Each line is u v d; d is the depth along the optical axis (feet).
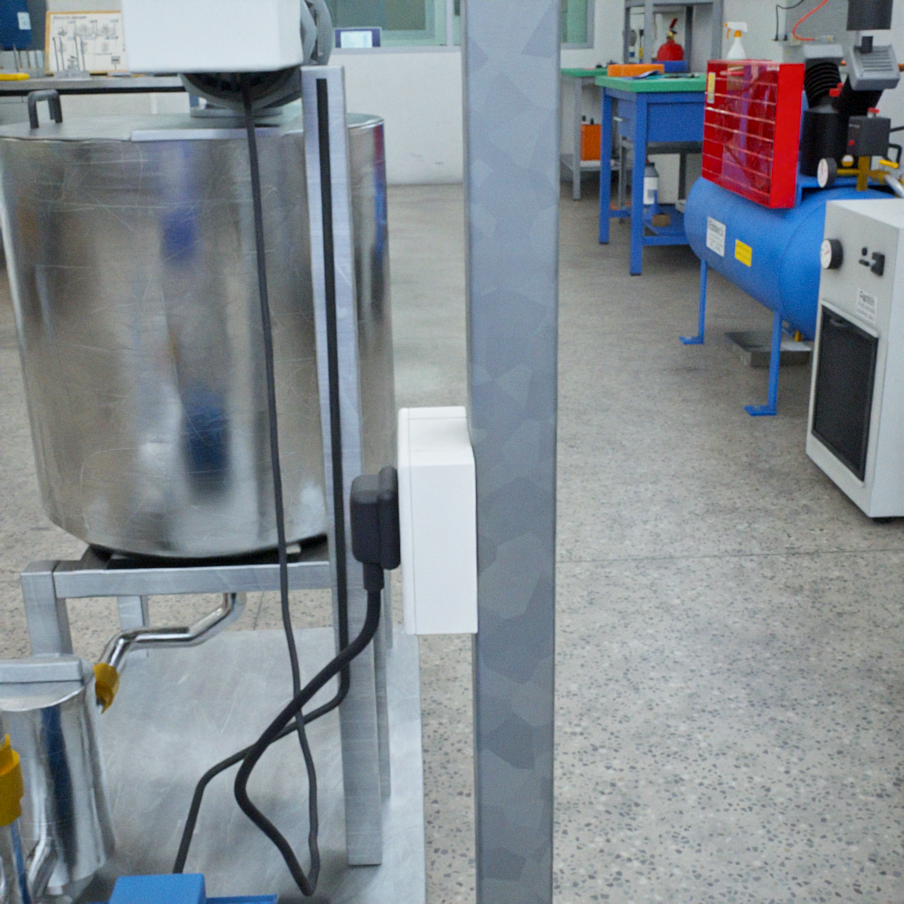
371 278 4.505
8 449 9.919
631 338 13.124
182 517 4.323
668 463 9.249
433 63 26.884
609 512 8.319
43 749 3.998
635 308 14.575
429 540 1.740
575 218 22.007
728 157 11.032
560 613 6.870
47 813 4.078
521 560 1.838
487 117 1.615
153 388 4.161
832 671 6.180
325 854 4.492
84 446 4.330
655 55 23.474
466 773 5.388
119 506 4.352
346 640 4.079
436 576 1.760
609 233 20.228
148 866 4.448
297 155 4.063
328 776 4.971
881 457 7.750
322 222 3.604
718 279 16.201
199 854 4.508
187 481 4.274
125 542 4.398
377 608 1.918
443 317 14.326
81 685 4.064
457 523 1.733
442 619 1.784
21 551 7.889
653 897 4.584
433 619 1.783
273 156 4.011
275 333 4.193
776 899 4.559
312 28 3.619
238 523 4.359
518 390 1.746
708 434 9.902
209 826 4.669
